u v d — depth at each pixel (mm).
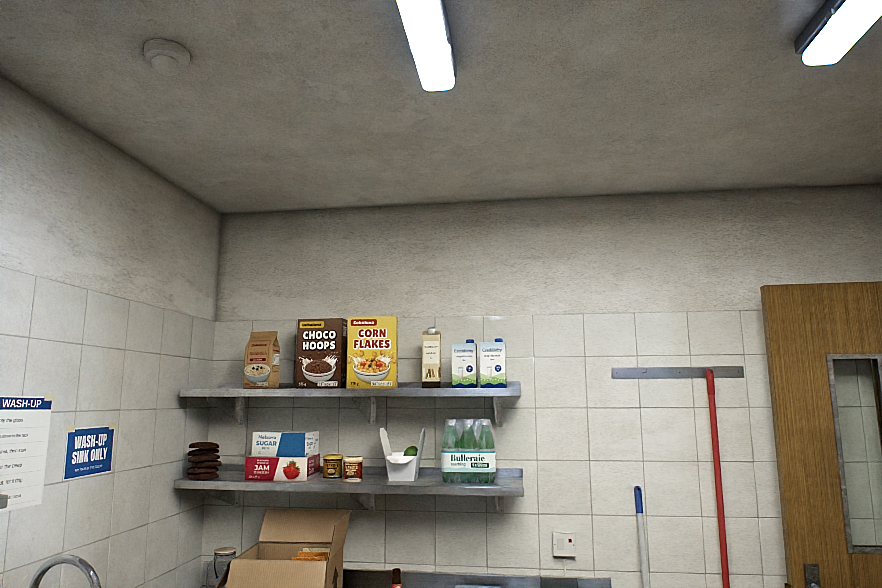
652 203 2396
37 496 1576
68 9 1244
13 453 1504
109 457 1867
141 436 2038
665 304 2319
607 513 2210
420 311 2453
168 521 2179
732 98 1631
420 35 1226
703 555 2139
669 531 2169
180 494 2264
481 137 1883
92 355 1809
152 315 2121
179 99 1633
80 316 1763
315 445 2268
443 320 2429
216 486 2134
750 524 2134
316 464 2270
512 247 2446
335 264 2542
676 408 2242
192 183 2278
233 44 1379
